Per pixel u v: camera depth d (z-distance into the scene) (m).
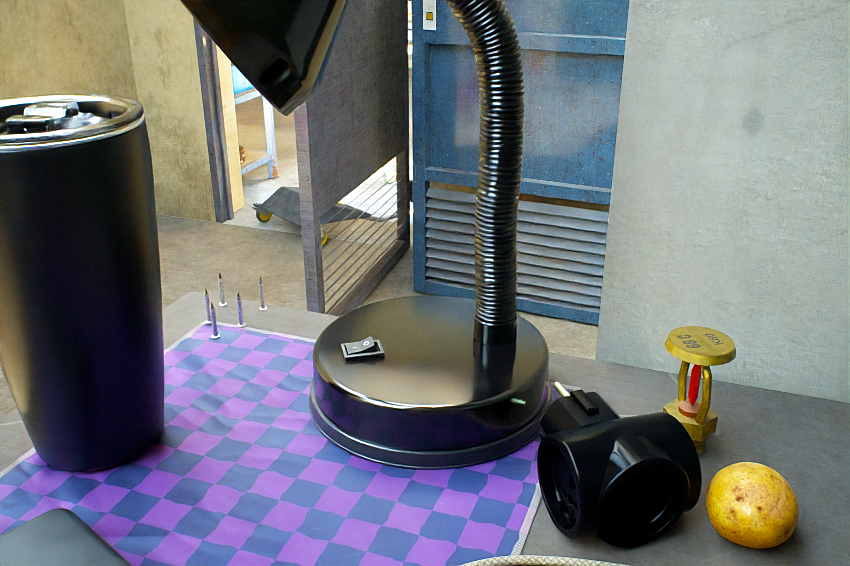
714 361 0.390
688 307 0.483
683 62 0.432
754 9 0.411
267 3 0.317
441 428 0.403
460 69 2.540
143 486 0.397
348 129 2.496
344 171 2.506
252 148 4.661
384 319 0.485
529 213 2.620
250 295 2.874
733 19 0.416
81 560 0.329
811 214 0.439
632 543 0.357
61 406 0.381
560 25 2.366
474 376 0.426
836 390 0.472
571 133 2.473
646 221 0.472
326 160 2.365
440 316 0.489
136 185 0.363
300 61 0.338
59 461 0.401
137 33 3.319
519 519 0.375
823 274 0.449
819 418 0.452
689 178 0.454
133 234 0.368
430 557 0.353
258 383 0.483
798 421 0.449
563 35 2.343
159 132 3.471
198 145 3.429
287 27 0.326
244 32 0.316
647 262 0.481
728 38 0.420
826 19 0.402
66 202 0.339
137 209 0.367
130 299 0.376
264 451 0.423
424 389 0.414
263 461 0.415
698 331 0.412
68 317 0.360
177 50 3.285
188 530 0.369
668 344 0.404
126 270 0.369
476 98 2.554
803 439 0.434
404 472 0.407
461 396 0.408
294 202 3.386
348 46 2.417
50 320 0.359
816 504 0.386
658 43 0.432
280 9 0.322
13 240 0.340
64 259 0.348
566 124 2.469
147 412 0.410
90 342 0.370
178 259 3.171
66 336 0.364
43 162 0.329
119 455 0.406
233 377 0.490
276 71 0.332
